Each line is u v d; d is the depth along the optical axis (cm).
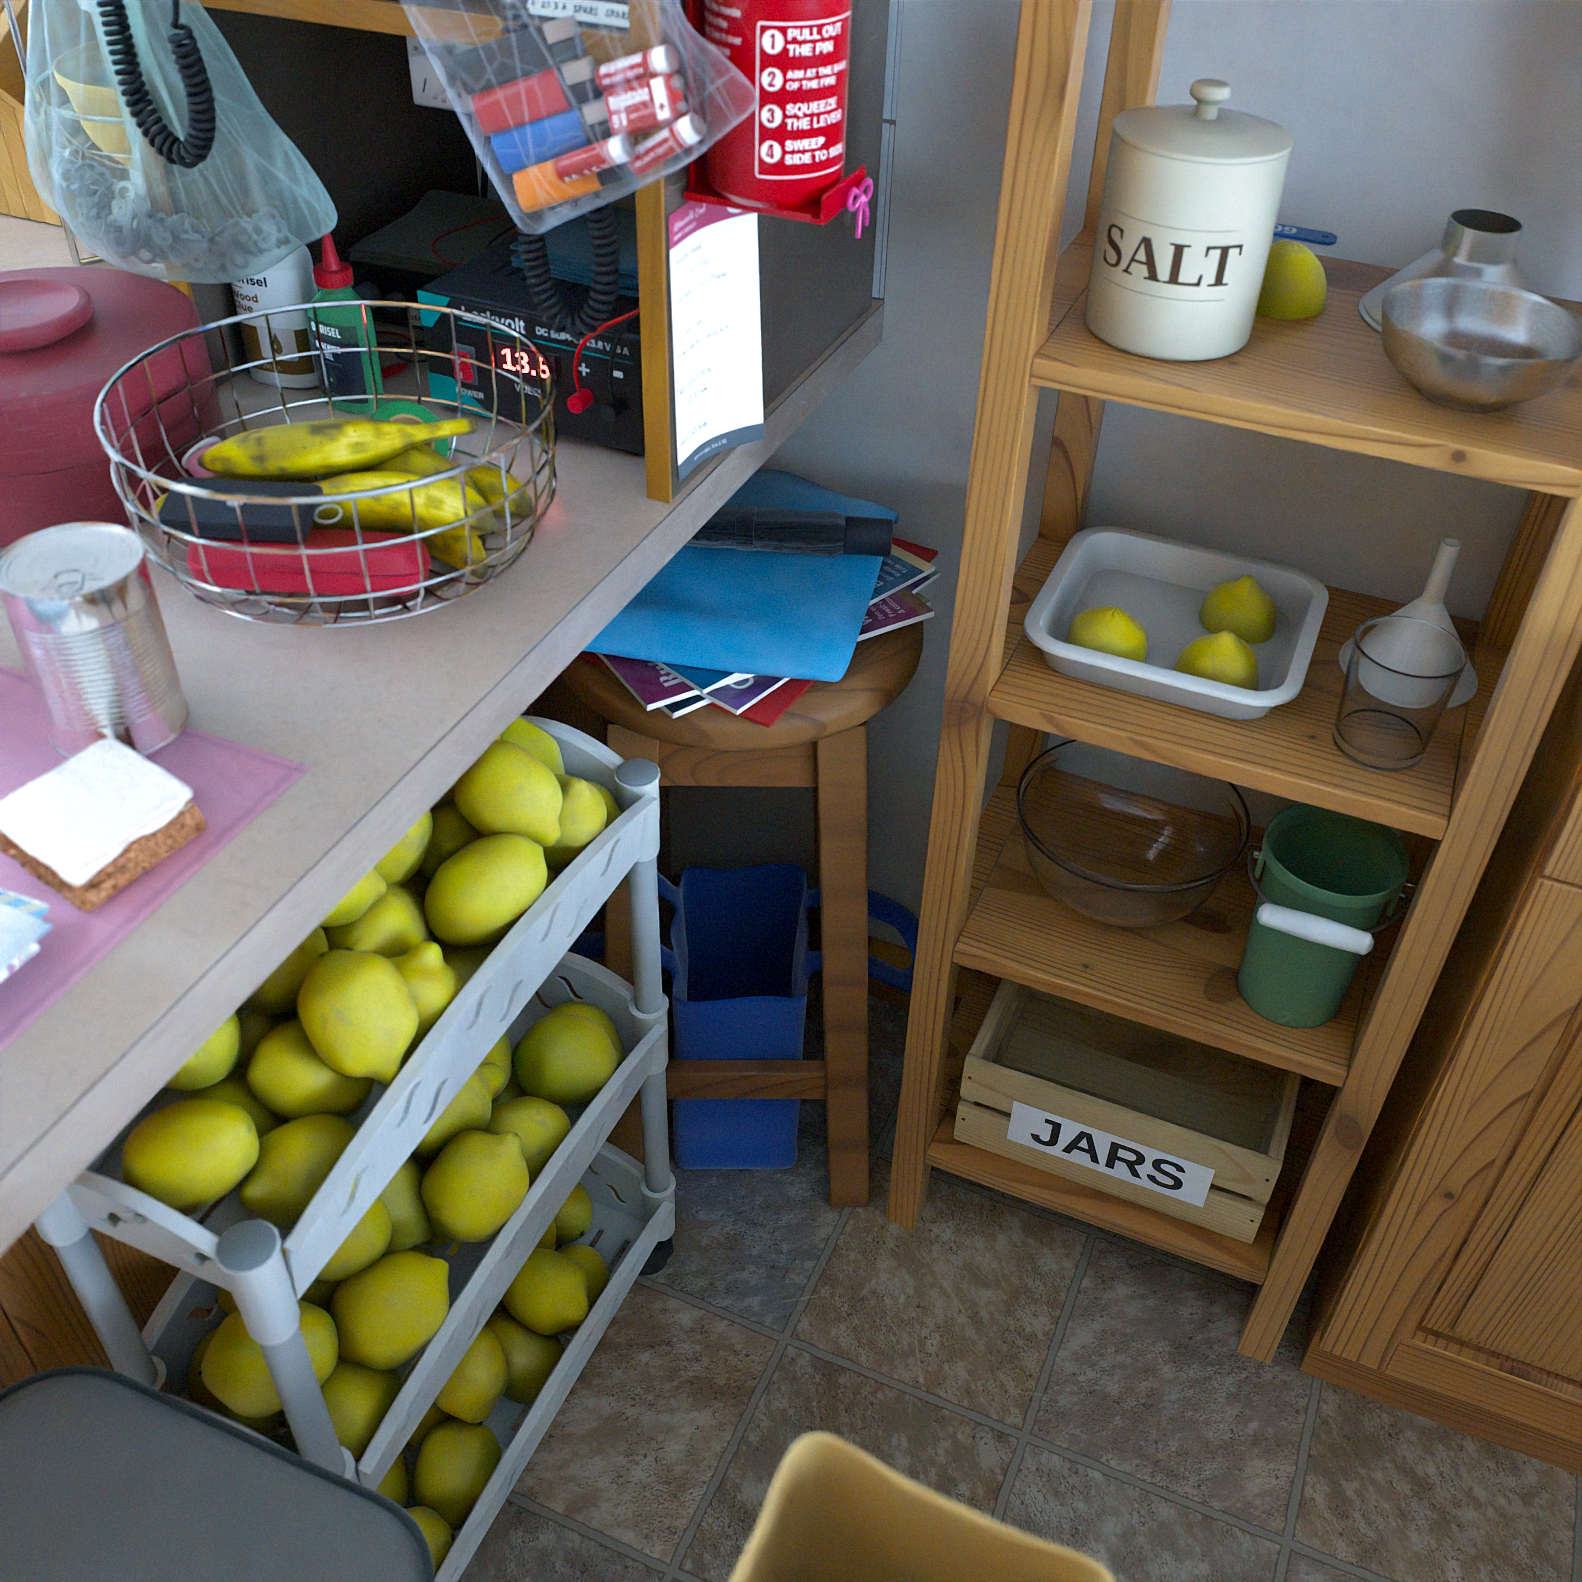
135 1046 70.1
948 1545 51.2
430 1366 107.4
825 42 88.9
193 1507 87.0
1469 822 109.4
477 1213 112.7
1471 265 104.1
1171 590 131.7
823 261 122.9
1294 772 114.0
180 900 77.0
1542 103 108.5
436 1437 131.7
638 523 106.6
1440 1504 144.7
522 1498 142.9
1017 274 99.1
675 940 162.7
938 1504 49.8
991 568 113.0
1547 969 110.8
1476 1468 147.5
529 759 105.5
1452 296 102.0
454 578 99.6
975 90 123.9
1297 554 136.4
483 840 103.1
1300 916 121.0
